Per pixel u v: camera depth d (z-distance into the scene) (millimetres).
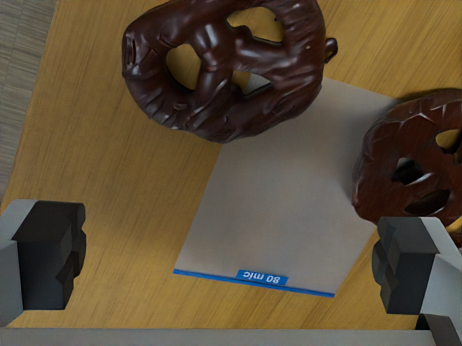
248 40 235
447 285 115
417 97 281
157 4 232
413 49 265
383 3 249
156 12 222
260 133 255
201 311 346
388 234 126
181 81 254
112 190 283
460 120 270
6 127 1244
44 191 276
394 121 258
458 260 115
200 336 76
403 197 289
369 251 341
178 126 246
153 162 277
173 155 277
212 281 333
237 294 343
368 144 266
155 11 223
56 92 247
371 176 274
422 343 80
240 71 256
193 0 220
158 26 221
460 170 289
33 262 105
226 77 241
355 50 260
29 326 328
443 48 268
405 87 277
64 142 262
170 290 331
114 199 286
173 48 245
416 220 129
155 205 293
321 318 370
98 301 326
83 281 315
